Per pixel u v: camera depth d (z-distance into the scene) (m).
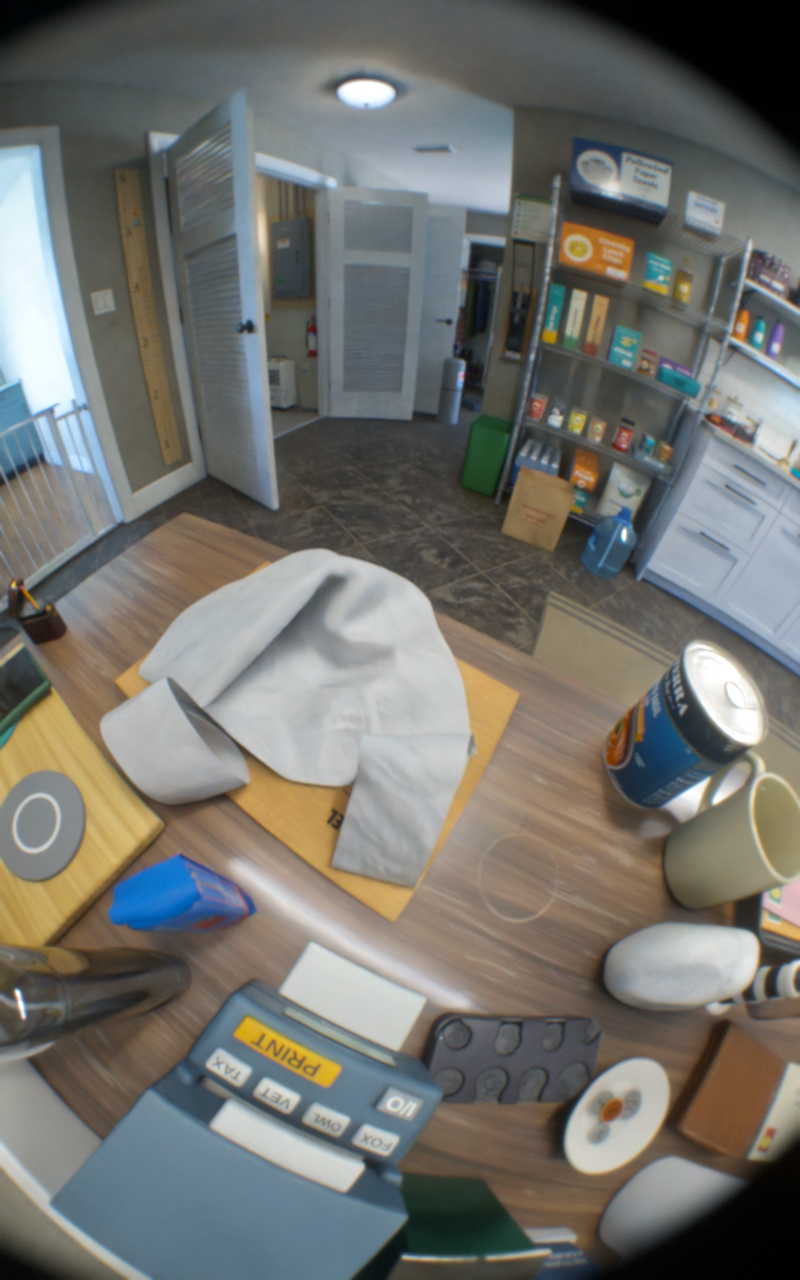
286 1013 0.128
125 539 1.850
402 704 0.281
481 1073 0.117
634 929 0.168
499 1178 0.069
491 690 0.304
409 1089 0.095
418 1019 0.155
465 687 0.307
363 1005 0.156
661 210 0.521
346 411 3.058
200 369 1.734
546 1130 0.087
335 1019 0.151
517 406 1.906
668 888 0.181
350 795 0.250
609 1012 0.134
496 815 0.239
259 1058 0.107
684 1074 0.080
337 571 0.298
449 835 0.233
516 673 0.321
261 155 1.106
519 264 1.292
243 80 0.524
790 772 0.824
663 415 1.378
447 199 2.240
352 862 0.209
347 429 2.887
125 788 0.236
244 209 0.866
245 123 0.554
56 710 0.276
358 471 2.299
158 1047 0.138
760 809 0.150
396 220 1.764
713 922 0.152
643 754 0.213
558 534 1.663
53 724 0.267
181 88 0.501
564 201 0.837
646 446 1.299
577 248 0.899
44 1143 0.055
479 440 1.917
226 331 1.398
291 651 0.331
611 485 1.606
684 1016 0.112
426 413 3.317
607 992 0.144
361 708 0.275
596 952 0.165
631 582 1.611
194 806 0.248
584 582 1.594
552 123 0.542
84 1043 0.130
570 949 0.170
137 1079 0.120
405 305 2.309
